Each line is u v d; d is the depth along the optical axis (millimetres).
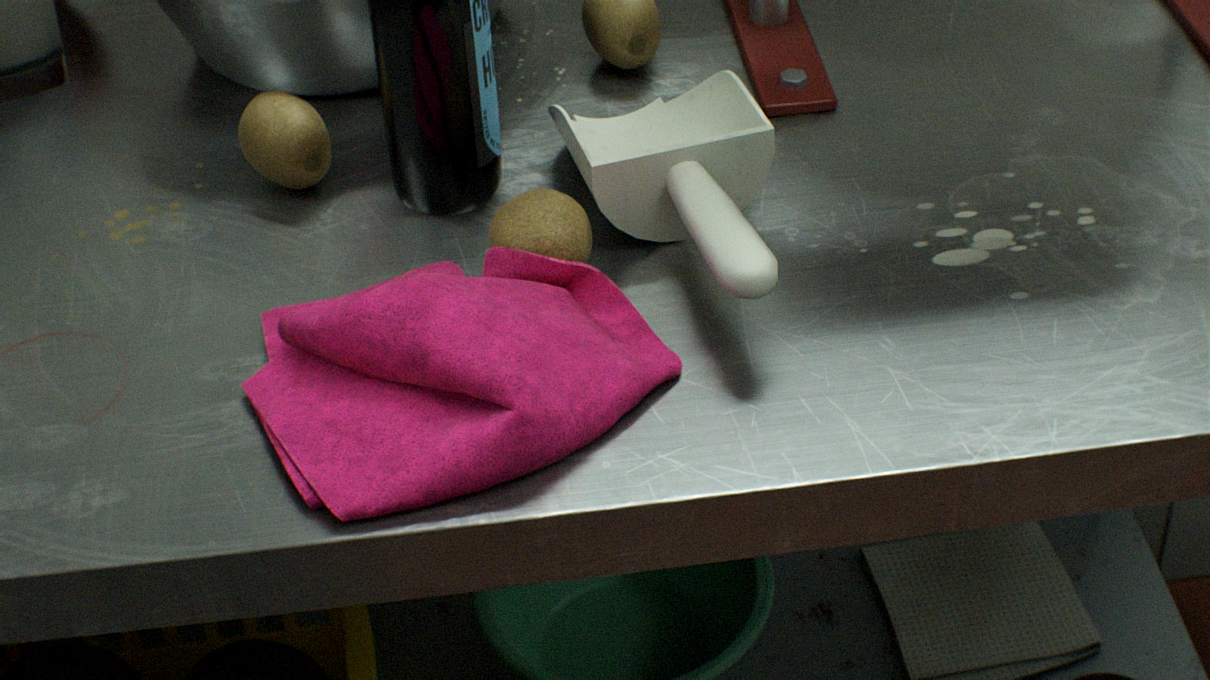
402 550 769
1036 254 888
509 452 768
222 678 1326
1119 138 960
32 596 759
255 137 925
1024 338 841
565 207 866
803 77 990
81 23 1095
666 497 773
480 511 771
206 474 794
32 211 948
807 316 859
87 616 771
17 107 1027
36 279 904
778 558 1540
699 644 1469
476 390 774
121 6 1108
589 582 1518
